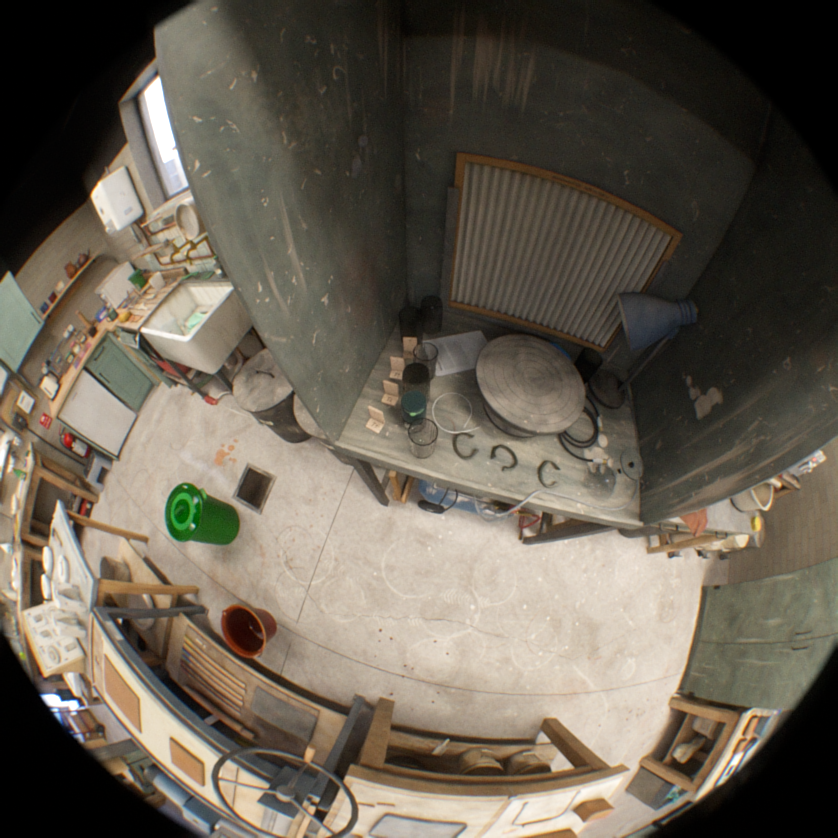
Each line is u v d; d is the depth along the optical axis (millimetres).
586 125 271
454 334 860
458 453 656
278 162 200
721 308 345
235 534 1285
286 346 375
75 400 905
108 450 1322
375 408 722
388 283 695
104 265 1015
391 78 250
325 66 134
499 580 1264
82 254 666
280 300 326
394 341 840
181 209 648
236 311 1162
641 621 1035
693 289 450
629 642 977
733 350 315
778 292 152
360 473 894
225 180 154
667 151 216
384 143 374
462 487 631
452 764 566
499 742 731
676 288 489
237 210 190
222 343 1138
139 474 1421
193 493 1047
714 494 325
